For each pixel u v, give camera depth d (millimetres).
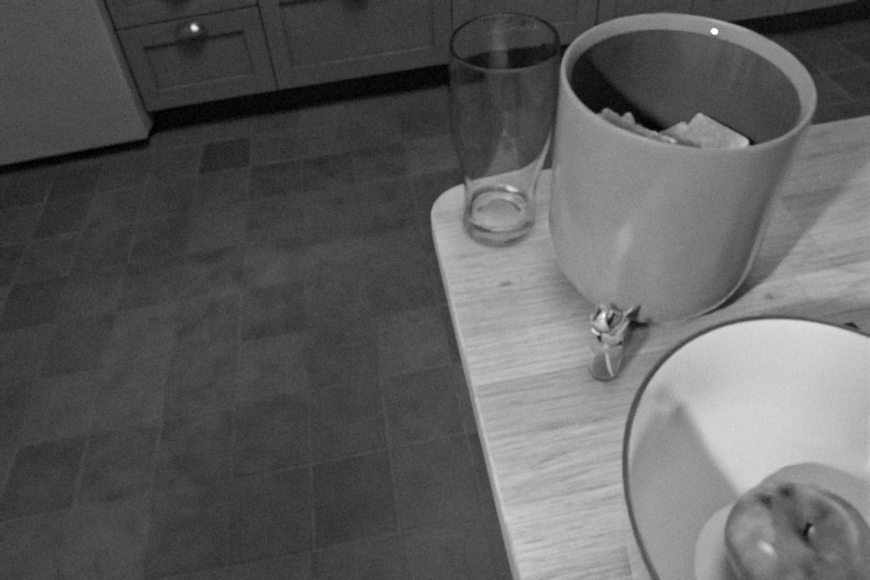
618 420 416
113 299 1590
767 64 411
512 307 487
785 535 293
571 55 416
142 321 1533
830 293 474
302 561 1122
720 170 342
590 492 384
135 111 1925
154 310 1555
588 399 428
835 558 286
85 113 1897
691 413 362
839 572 284
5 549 1169
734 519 312
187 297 1577
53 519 1201
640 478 339
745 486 364
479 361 455
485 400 433
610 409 422
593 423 416
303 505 1192
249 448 1281
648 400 323
